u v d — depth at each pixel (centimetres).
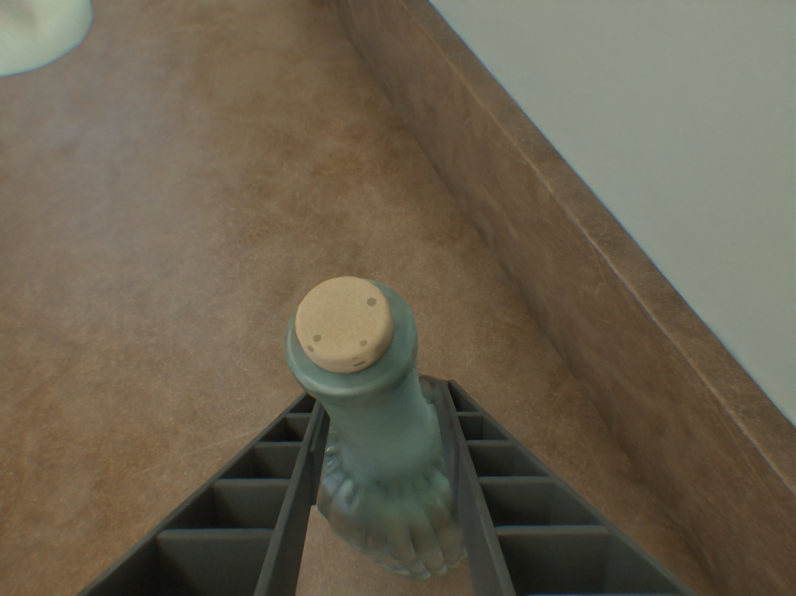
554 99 22.3
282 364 31.1
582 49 19.3
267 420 29.5
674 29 15.2
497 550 7.9
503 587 7.2
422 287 32.6
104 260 36.2
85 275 35.8
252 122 41.3
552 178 22.8
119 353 32.6
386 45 35.5
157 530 8.4
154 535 8.3
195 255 35.6
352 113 40.6
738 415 17.3
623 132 19.1
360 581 25.2
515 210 26.8
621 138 19.3
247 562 8.4
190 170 39.5
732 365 18.1
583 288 23.4
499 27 24.1
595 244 21.1
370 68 41.7
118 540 27.2
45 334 33.8
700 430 19.4
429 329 31.1
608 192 21.4
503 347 30.1
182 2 50.3
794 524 16.7
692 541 23.6
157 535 8.3
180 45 47.1
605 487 26.0
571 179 22.7
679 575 23.9
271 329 32.3
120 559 7.7
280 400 30.0
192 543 8.3
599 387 26.1
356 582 25.2
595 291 22.5
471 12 26.0
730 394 17.7
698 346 18.6
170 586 8.5
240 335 32.3
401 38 32.2
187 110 42.8
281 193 37.5
